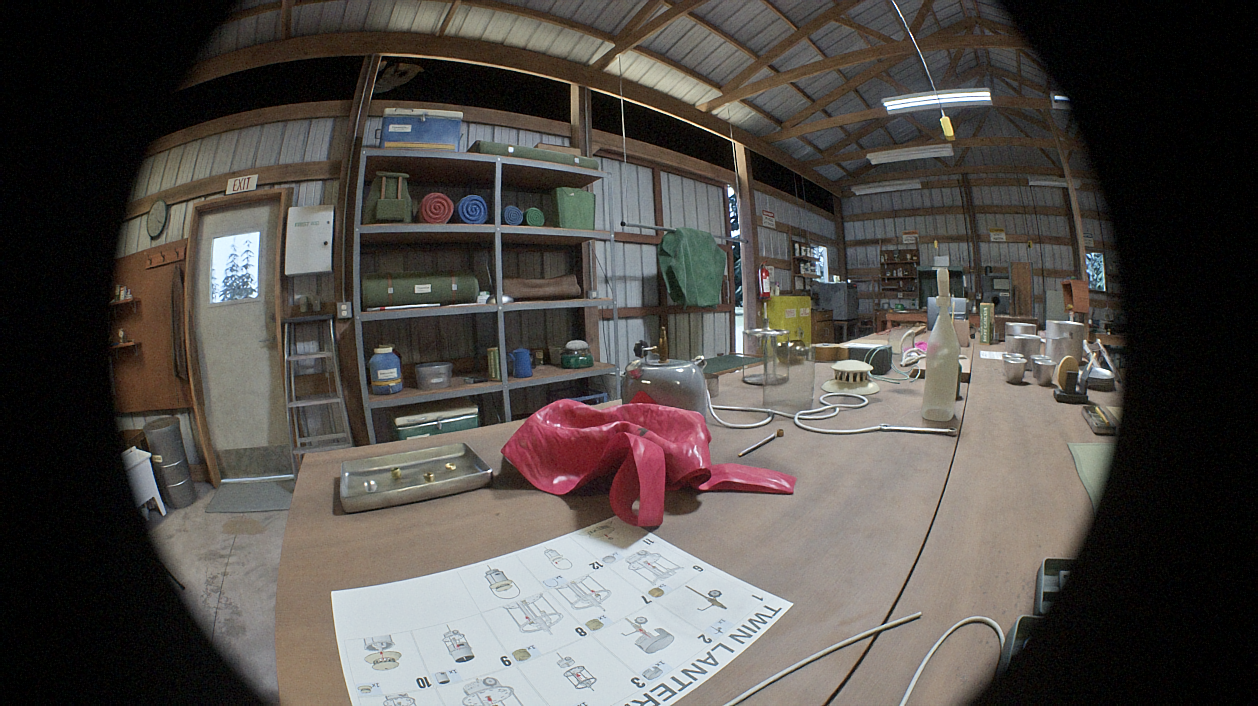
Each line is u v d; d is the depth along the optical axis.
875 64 3.348
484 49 2.531
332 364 2.166
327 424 2.238
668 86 3.884
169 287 1.240
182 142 1.051
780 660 0.167
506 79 2.901
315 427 2.178
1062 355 0.646
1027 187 3.404
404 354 2.608
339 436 2.120
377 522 0.338
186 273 1.316
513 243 3.050
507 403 2.456
